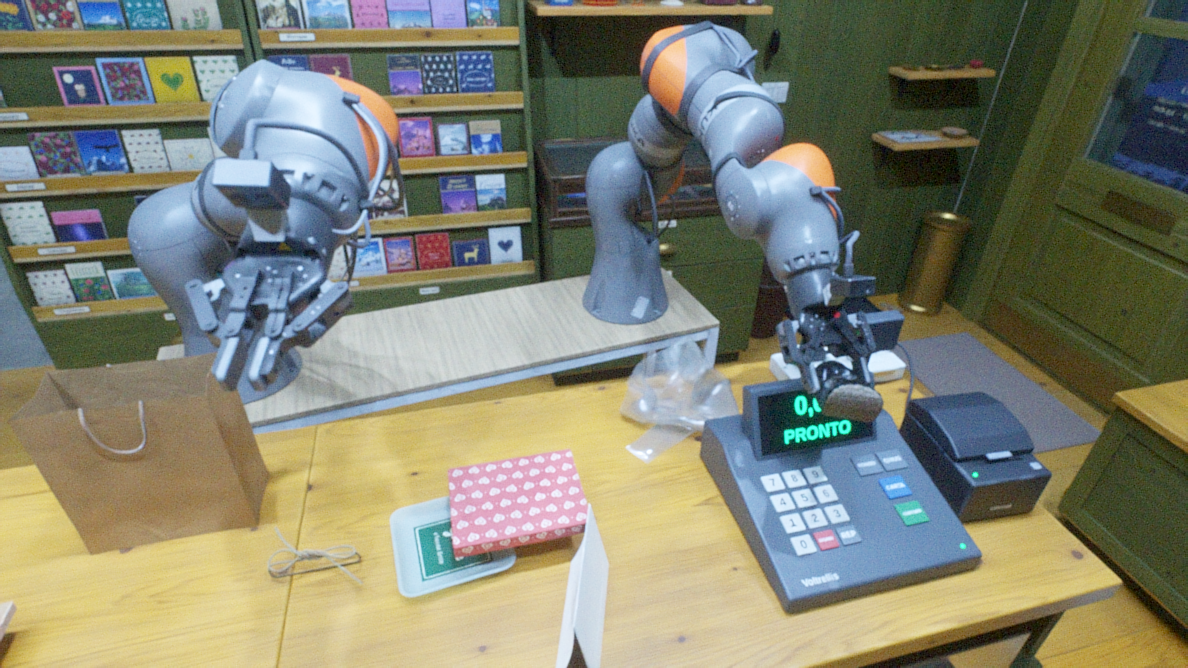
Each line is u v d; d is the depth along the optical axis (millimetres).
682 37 1129
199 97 2053
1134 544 1885
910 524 934
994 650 965
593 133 2610
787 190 901
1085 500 2015
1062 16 2649
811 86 2747
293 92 604
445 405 2630
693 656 809
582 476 1065
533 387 2746
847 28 2652
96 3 1898
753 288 2678
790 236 907
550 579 898
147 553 916
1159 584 1821
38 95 1962
